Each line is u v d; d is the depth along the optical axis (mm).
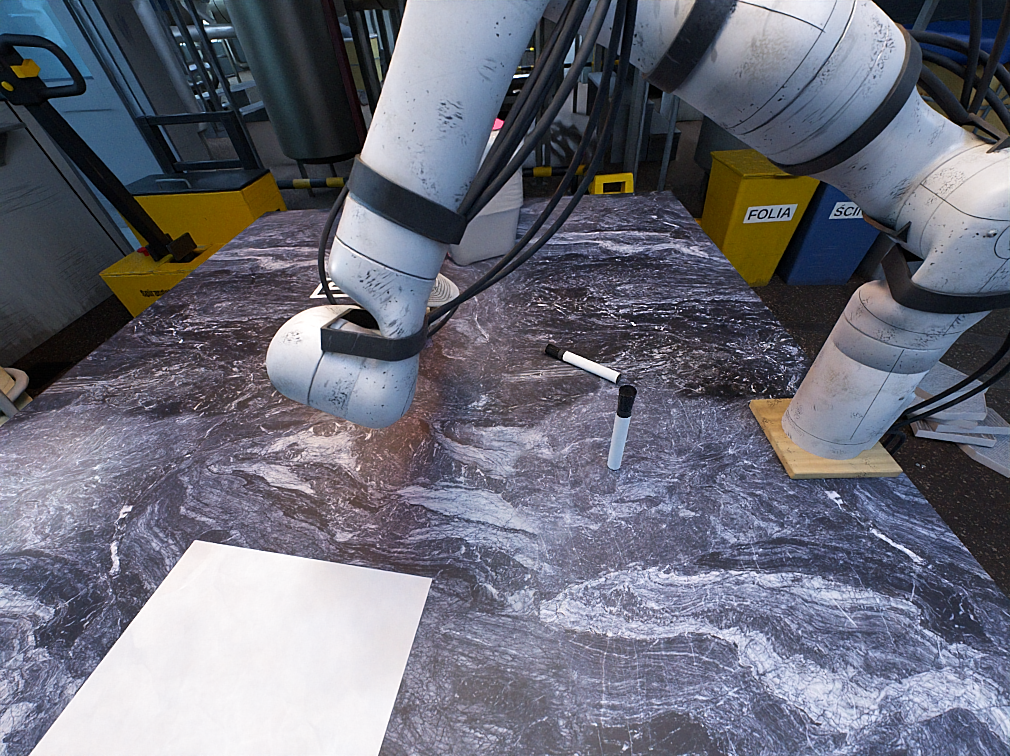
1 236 2097
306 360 273
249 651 394
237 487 536
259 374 708
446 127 224
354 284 256
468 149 236
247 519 501
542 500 498
